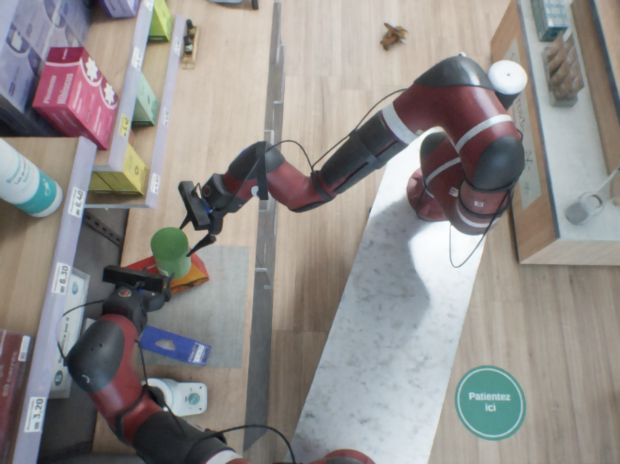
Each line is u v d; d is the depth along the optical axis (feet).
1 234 2.543
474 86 2.515
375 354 4.449
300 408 7.045
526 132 7.261
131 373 2.664
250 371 4.900
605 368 7.133
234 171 3.197
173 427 2.409
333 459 3.157
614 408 6.935
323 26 9.459
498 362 7.205
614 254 6.818
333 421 4.258
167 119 4.139
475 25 9.400
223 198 3.253
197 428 2.435
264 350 6.143
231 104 5.410
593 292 7.535
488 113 2.458
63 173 2.661
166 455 2.270
